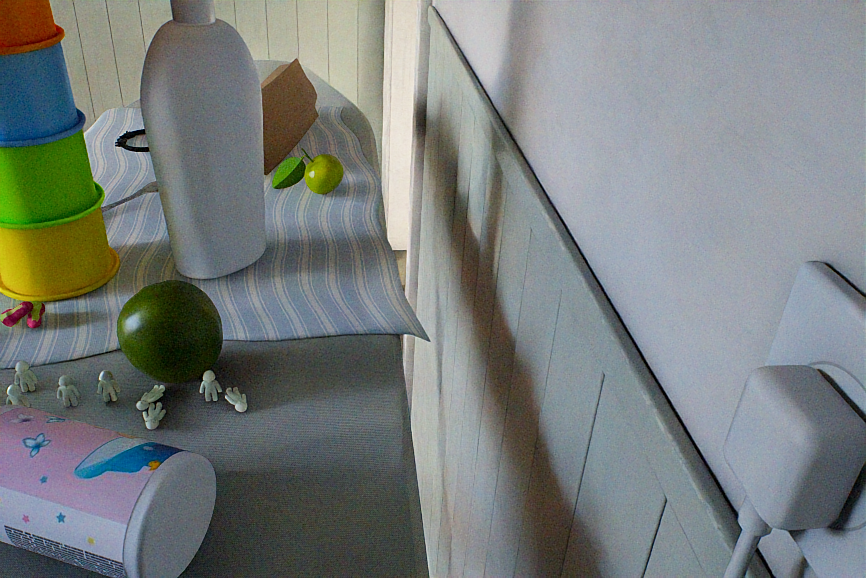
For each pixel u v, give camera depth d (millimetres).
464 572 941
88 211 605
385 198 2509
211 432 493
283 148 908
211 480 406
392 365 568
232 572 400
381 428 505
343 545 419
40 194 576
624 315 411
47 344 564
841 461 201
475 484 854
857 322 211
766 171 272
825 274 229
